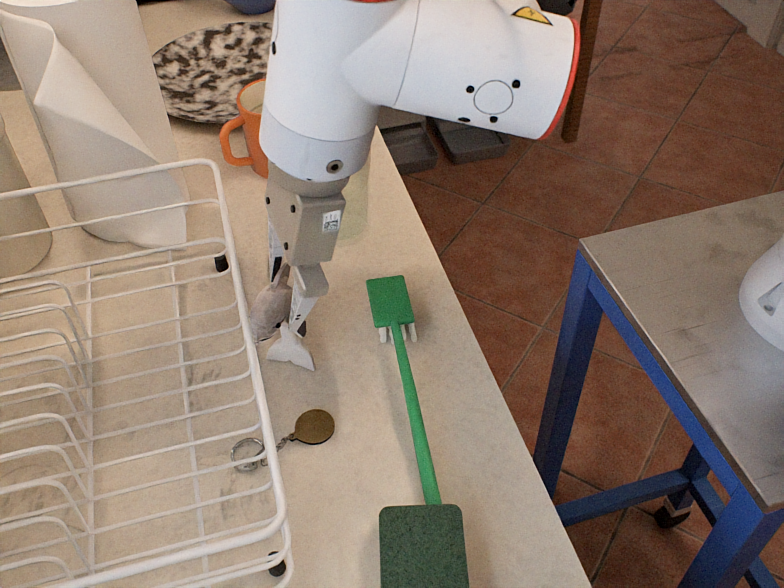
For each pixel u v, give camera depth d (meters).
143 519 0.609
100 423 0.701
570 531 1.583
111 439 0.689
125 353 0.727
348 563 0.605
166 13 1.244
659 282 0.841
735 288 0.832
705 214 0.916
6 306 0.804
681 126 2.553
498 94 0.471
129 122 0.770
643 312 0.811
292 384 0.726
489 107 0.479
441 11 0.457
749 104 2.632
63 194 0.866
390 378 0.729
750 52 2.867
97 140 0.765
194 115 1.005
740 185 2.336
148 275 0.831
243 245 0.861
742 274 0.846
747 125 2.548
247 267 0.836
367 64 0.460
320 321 0.780
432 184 2.371
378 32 0.451
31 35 0.677
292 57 0.466
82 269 0.840
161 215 0.845
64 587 0.469
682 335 0.788
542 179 2.376
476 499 0.641
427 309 0.788
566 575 0.595
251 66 1.114
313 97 0.478
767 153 2.442
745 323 0.798
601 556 1.545
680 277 0.845
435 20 0.455
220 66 1.116
